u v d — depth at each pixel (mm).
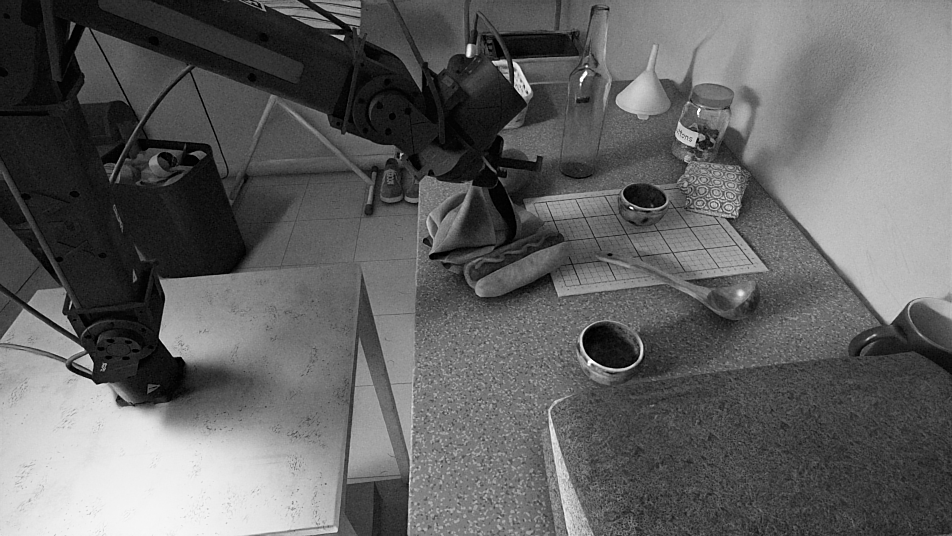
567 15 2089
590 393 394
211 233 1824
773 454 360
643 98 1001
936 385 393
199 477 461
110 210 396
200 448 482
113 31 300
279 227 2212
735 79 898
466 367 564
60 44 325
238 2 328
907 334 480
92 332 435
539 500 454
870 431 371
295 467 467
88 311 421
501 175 542
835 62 662
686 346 579
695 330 596
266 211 2302
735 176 770
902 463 352
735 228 736
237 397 524
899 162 575
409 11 2040
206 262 1860
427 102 425
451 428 509
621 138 940
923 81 539
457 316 620
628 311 620
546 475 471
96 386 537
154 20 304
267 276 660
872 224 618
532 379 550
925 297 501
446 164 439
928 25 529
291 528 427
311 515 434
